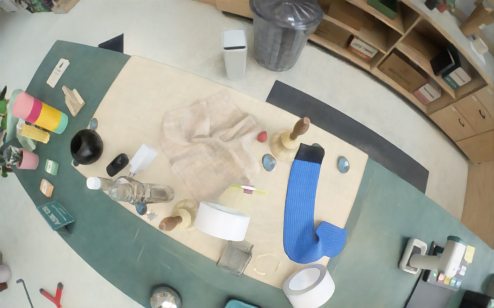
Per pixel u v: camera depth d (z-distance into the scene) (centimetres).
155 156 45.5
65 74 52.2
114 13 169.9
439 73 91.8
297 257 41.3
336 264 41.4
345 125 140.6
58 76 51.3
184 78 49.6
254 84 147.0
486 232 82.9
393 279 39.7
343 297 39.7
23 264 118.5
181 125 46.0
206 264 42.0
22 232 125.5
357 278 40.5
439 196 129.5
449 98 101.5
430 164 135.0
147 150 41.1
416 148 137.7
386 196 43.9
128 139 46.9
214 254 42.2
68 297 116.0
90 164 42.5
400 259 40.7
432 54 100.9
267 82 147.2
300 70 149.2
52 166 44.3
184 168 44.9
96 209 44.0
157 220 43.5
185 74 49.8
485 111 73.2
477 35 60.3
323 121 141.1
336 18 115.7
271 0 92.7
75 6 183.8
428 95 122.2
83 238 42.6
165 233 43.0
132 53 155.5
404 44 100.7
